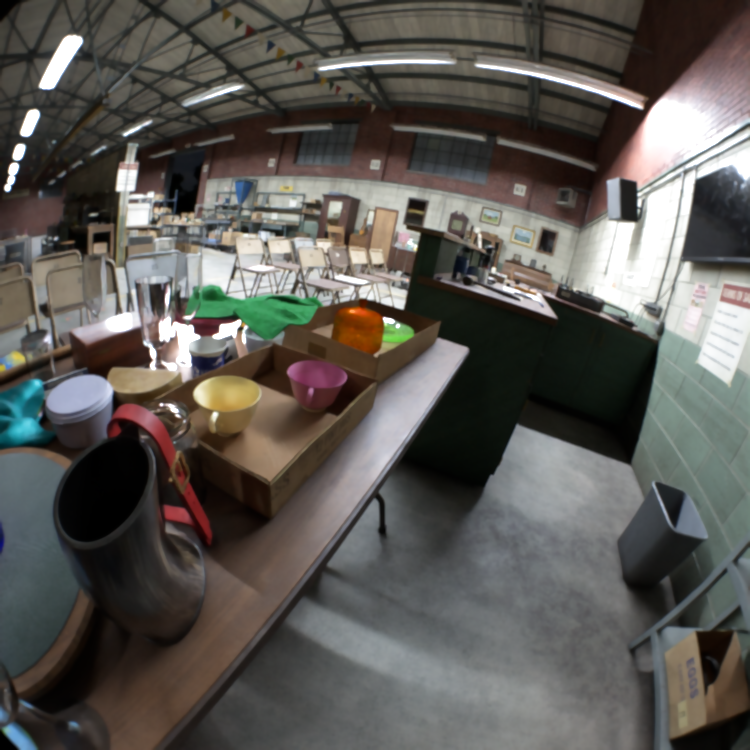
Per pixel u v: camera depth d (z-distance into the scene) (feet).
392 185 27.970
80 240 14.308
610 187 9.539
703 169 4.481
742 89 1.872
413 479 4.983
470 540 4.007
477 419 4.676
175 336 2.191
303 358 1.934
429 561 3.593
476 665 2.348
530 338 4.036
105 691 0.275
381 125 26.076
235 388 1.470
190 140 35.086
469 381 4.543
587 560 3.785
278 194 32.546
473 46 14.363
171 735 0.274
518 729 1.622
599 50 10.380
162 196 26.711
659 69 5.857
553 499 5.040
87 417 0.930
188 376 1.735
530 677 2.184
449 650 2.505
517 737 1.537
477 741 1.539
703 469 3.656
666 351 6.212
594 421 8.259
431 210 27.553
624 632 2.570
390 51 10.117
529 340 4.049
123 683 0.330
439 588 3.241
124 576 0.359
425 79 20.207
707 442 3.779
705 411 4.084
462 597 3.155
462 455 4.957
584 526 4.466
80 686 0.235
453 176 26.464
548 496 5.100
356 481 1.328
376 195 28.852
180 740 0.279
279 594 0.782
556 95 16.580
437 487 4.911
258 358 1.868
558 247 24.526
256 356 1.842
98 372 1.362
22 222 34.390
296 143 29.983
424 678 2.185
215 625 0.619
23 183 29.617
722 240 3.735
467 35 13.698
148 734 0.240
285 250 12.622
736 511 2.486
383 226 21.324
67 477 0.396
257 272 10.183
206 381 1.364
